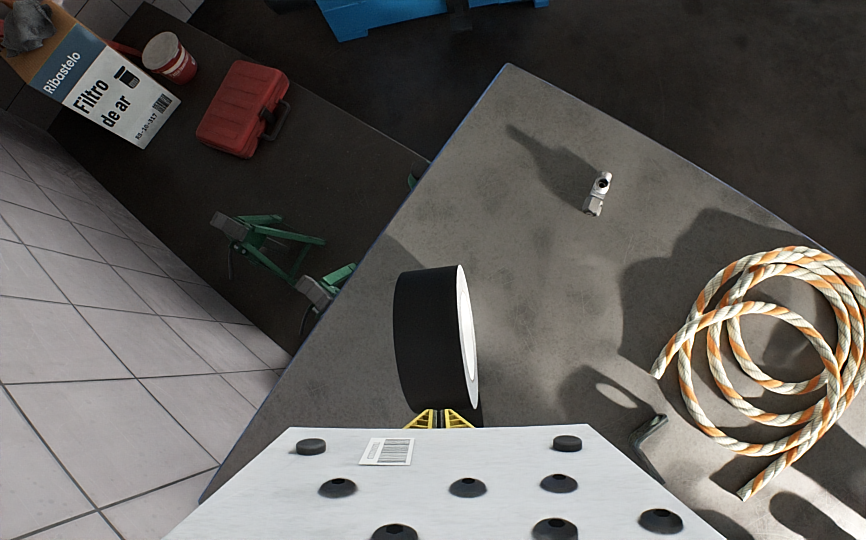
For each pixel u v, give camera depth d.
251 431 0.442
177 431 0.551
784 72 1.303
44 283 0.624
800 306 0.385
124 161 1.368
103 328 0.643
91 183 1.299
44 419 0.401
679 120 1.328
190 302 1.011
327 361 0.444
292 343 1.161
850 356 0.363
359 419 0.429
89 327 0.616
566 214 0.435
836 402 0.343
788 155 1.256
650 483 0.065
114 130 1.229
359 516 0.056
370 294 0.450
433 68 1.487
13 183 0.857
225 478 0.437
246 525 0.052
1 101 1.280
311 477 0.069
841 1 1.315
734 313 0.371
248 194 1.263
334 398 0.436
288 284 1.192
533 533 0.052
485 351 0.423
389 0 1.393
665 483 0.376
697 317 0.380
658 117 1.340
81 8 1.336
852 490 0.345
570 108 0.455
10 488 0.310
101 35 1.452
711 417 0.381
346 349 0.443
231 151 1.230
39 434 0.380
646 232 0.420
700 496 0.369
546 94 0.461
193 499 0.458
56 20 0.970
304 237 1.118
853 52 1.278
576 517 0.055
